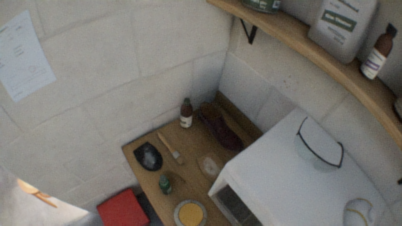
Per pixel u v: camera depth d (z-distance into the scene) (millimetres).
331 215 304
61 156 542
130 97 594
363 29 214
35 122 388
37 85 333
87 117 524
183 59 629
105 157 727
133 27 426
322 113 493
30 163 447
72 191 724
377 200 316
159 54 546
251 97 750
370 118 355
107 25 372
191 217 460
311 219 301
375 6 169
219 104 927
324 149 422
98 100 511
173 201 605
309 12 389
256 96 722
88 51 385
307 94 516
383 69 278
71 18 299
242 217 565
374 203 311
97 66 432
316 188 349
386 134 317
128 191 1024
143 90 612
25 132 379
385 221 323
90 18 334
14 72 263
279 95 618
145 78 580
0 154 323
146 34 464
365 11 191
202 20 548
